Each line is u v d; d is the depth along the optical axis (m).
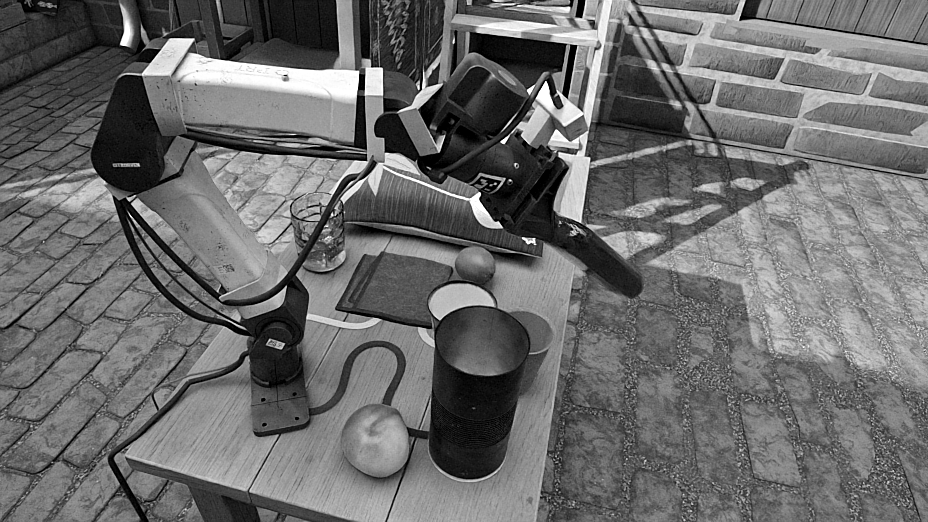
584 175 1.298
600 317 1.978
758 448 1.607
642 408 1.695
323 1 3.079
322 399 0.792
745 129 2.962
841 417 1.711
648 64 2.885
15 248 2.049
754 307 2.068
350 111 0.553
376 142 0.568
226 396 0.785
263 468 0.708
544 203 0.690
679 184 2.686
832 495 1.509
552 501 1.456
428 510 0.681
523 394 0.821
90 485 1.399
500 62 3.464
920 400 1.779
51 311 1.828
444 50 1.717
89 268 1.996
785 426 1.671
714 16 2.687
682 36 2.771
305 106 0.554
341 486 0.697
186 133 0.544
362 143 0.575
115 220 2.213
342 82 0.561
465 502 0.692
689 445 1.607
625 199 2.565
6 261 1.996
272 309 0.700
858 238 2.449
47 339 1.741
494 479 0.718
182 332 1.800
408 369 0.843
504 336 0.678
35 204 2.256
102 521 1.335
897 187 2.823
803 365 1.865
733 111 2.925
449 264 1.030
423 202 1.045
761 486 1.521
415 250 1.055
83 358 1.695
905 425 1.700
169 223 0.621
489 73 0.559
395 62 1.762
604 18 1.629
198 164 0.621
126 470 1.436
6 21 2.954
